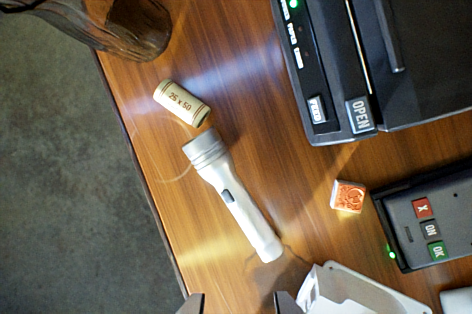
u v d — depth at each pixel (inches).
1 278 62.17
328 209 16.66
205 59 16.63
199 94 16.89
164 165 17.61
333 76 11.08
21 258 61.02
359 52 10.90
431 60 10.51
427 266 15.28
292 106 16.30
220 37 16.40
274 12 12.61
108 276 58.92
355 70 10.89
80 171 57.25
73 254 59.38
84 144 56.55
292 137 16.48
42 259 60.41
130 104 17.47
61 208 58.62
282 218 17.05
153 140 17.53
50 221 59.24
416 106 10.66
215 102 16.82
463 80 10.53
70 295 60.48
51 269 60.39
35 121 57.32
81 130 56.32
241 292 17.85
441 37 10.44
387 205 14.80
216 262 17.85
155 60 17.00
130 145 17.77
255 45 16.21
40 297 61.45
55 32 54.88
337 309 14.13
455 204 14.09
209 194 17.45
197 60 16.69
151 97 17.26
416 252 14.73
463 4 10.34
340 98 11.11
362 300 14.40
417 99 10.63
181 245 18.02
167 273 57.24
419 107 10.65
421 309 16.37
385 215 15.28
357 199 15.61
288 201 16.90
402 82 10.66
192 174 17.45
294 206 16.89
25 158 58.44
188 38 16.63
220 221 17.54
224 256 17.75
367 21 10.64
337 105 11.29
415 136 15.68
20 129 57.91
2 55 56.72
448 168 15.07
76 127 56.38
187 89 16.94
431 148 15.64
